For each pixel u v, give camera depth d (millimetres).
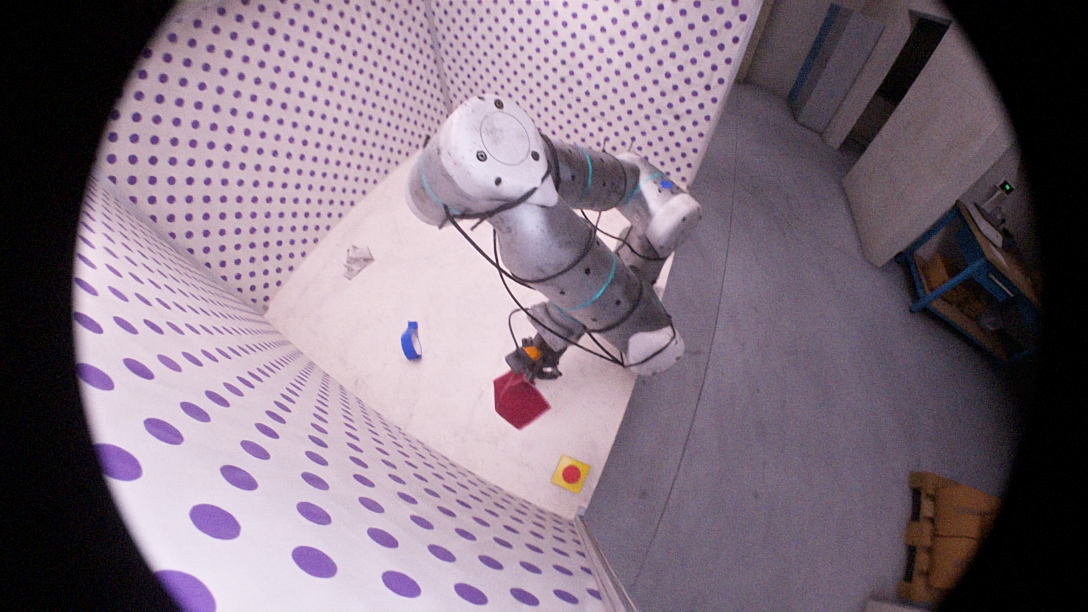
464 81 1170
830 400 1411
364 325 817
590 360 790
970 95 874
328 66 693
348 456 268
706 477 1239
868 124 3154
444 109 1306
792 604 871
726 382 1483
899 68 2490
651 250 576
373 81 881
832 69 2573
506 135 241
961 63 890
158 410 89
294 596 67
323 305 845
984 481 957
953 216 1402
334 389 584
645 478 1246
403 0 780
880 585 818
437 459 559
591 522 1147
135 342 109
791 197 2370
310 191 856
